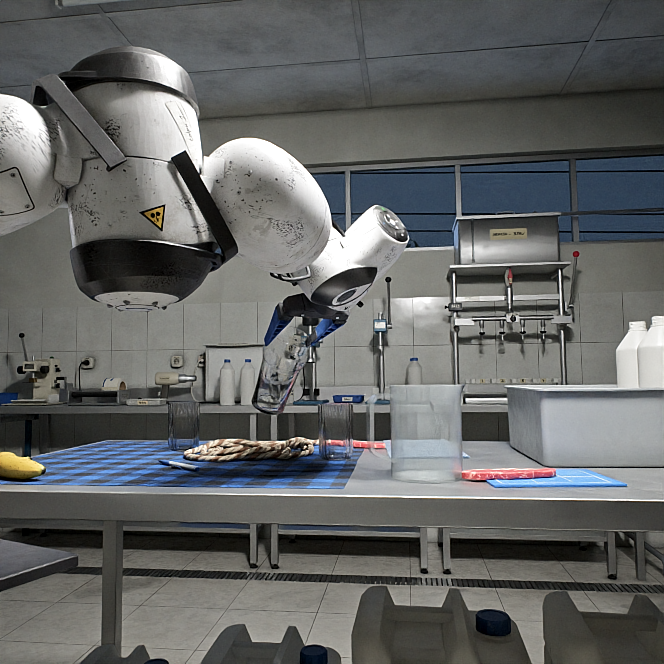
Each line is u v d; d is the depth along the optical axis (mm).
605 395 985
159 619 2531
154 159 468
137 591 2866
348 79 3527
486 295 3722
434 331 3747
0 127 420
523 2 2814
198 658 2175
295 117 3967
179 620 2518
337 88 3636
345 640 2310
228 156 516
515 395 1192
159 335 3977
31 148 433
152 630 2421
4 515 840
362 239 843
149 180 463
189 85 509
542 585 2904
